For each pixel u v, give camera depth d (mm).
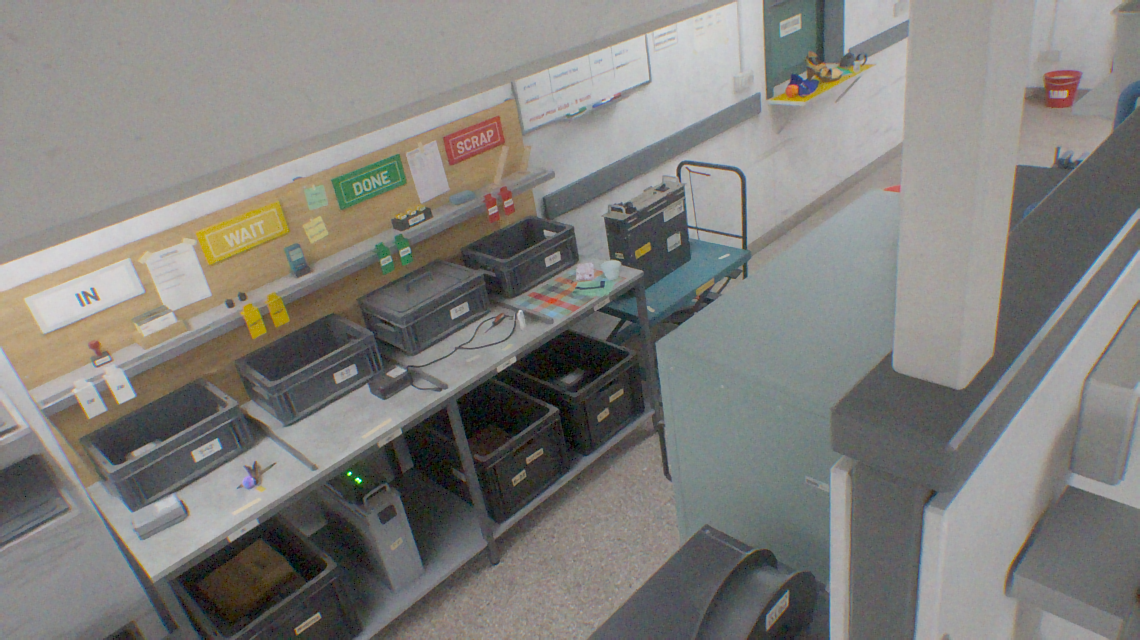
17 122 92
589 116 3758
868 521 401
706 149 4470
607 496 3302
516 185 3308
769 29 4585
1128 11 1531
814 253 1597
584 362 3693
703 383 1349
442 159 3152
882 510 391
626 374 3410
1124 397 500
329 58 116
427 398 2653
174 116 104
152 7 99
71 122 96
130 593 2760
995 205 342
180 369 2626
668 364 1392
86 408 2289
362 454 2488
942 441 351
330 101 118
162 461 2368
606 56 3725
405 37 124
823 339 1315
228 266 2654
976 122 317
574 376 3600
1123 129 639
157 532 2256
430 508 3215
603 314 4191
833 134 5448
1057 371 453
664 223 3712
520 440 3021
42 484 2239
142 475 2335
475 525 3084
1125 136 625
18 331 2272
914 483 373
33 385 2333
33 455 2393
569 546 3086
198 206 2600
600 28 153
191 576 2823
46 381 2355
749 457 1350
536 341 2905
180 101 104
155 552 2180
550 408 3139
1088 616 463
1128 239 503
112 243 2447
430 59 128
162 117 103
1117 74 1518
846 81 4875
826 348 1290
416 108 130
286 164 2774
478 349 2891
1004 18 297
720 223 4750
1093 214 518
